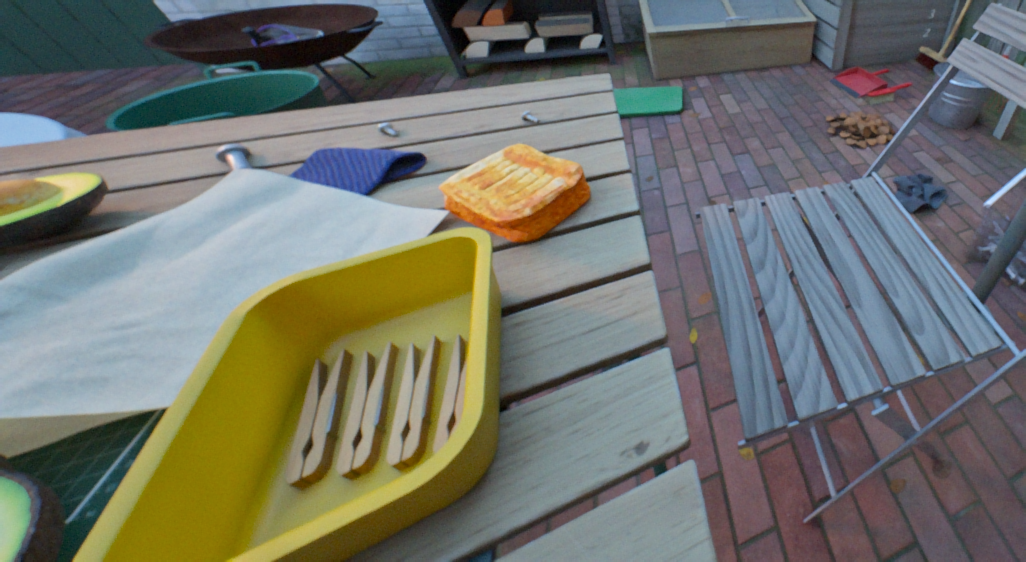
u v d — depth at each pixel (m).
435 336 0.250
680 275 1.066
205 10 1.725
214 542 0.166
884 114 1.884
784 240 0.602
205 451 0.175
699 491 0.204
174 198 0.349
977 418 0.810
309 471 0.191
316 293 0.238
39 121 1.080
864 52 2.336
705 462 0.725
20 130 1.043
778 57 2.264
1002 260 0.846
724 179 1.410
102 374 0.227
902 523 0.670
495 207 0.319
